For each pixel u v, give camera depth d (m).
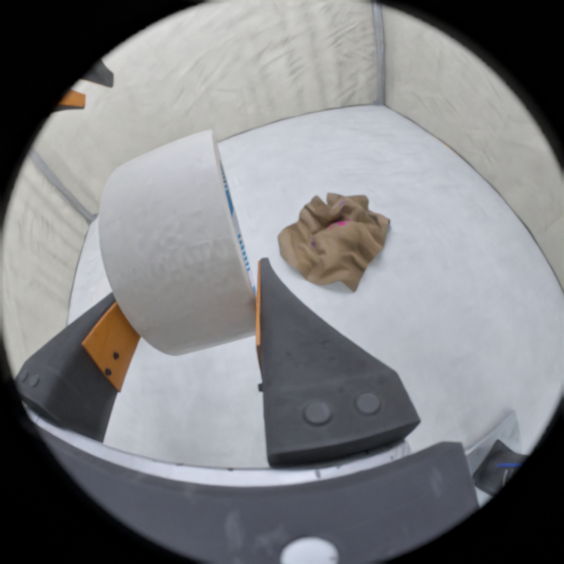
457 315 0.276
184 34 0.260
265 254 0.380
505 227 0.318
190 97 0.455
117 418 0.283
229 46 0.344
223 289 0.072
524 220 0.306
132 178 0.062
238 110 0.551
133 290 0.064
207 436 0.261
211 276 0.069
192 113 0.506
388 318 0.297
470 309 0.274
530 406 0.168
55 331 0.360
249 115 0.576
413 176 0.413
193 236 0.064
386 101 0.597
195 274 0.067
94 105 0.307
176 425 0.272
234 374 0.299
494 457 0.143
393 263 0.333
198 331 0.081
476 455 0.164
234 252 0.068
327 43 0.391
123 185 0.061
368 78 0.523
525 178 0.251
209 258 0.067
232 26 0.286
